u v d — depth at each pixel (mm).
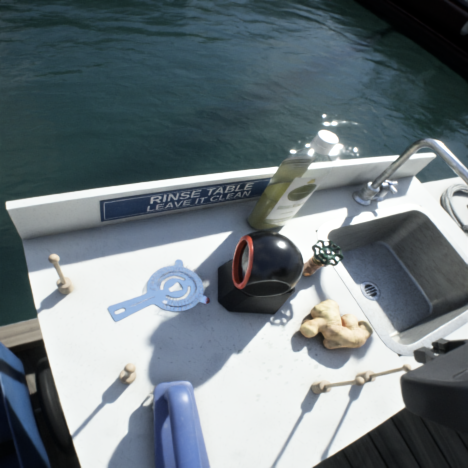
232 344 476
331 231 679
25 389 793
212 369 447
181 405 337
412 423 1344
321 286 581
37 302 433
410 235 851
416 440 1301
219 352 464
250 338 489
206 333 476
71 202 447
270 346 490
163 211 563
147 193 500
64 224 486
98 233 521
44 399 785
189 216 591
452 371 269
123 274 493
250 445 400
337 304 535
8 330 1030
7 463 718
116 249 514
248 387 445
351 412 460
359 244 864
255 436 409
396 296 814
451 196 998
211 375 442
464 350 304
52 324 422
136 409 391
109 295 468
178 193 530
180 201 555
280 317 523
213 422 406
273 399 444
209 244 568
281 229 633
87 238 511
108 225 535
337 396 470
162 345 448
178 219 581
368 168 727
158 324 464
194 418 337
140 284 492
